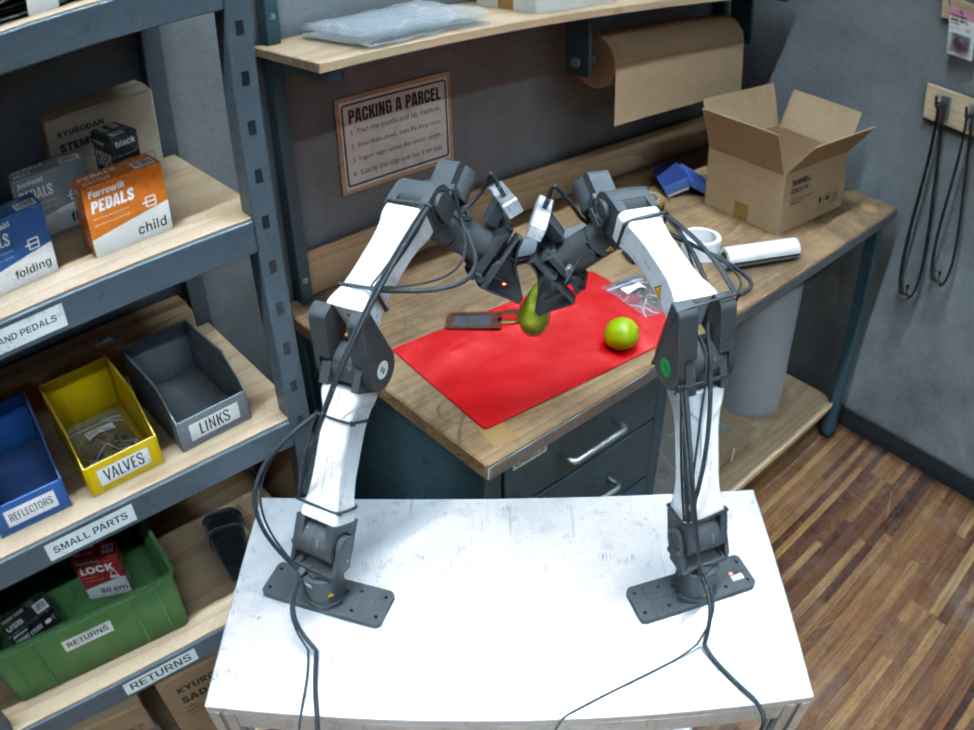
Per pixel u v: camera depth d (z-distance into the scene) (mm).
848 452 2663
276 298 1287
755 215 2102
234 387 1416
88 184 1078
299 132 1696
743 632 1119
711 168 2168
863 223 2134
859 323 2460
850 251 2504
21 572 1161
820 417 2621
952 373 2329
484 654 1125
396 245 1117
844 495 2490
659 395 1734
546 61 2056
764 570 1216
